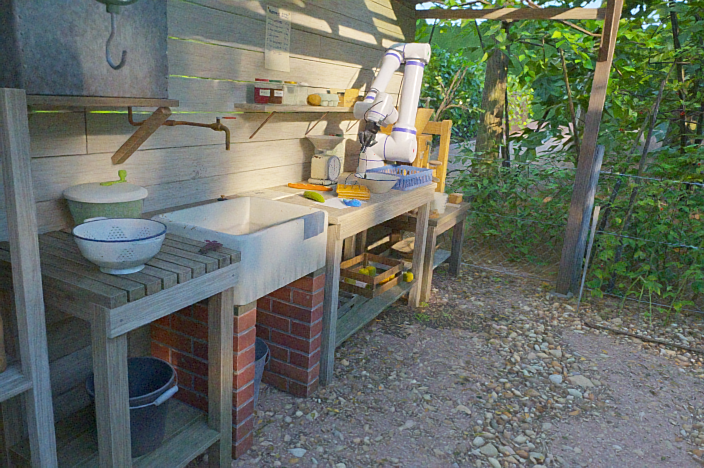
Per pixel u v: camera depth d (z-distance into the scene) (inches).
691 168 145.74
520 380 108.73
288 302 92.81
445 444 86.01
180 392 81.13
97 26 58.66
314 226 84.94
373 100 120.47
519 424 93.51
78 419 72.81
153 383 72.33
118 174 70.65
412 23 162.72
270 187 111.24
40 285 51.15
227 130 81.34
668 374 114.43
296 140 117.71
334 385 100.72
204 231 72.15
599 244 138.59
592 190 152.10
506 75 244.13
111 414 54.36
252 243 71.22
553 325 136.55
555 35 181.47
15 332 68.13
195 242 69.40
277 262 77.52
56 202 69.89
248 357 76.02
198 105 89.44
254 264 72.50
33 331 51.37
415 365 110.64
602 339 129.53
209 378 70.96
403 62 131.82
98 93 60.26
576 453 85.91
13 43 51.75
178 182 88.53
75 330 76.04
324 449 82.74
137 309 53.87
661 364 117.70
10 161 46.75
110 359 52.96
